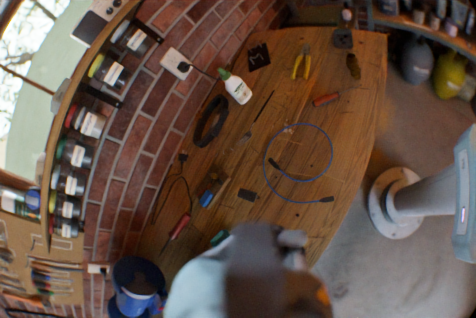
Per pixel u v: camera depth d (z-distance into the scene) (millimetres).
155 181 618
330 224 270
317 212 294
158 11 356
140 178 562
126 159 496
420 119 653
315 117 356
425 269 367
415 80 634
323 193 299
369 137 267
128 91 419
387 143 819
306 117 370
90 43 216
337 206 273
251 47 598
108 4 186
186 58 514
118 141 459
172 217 549
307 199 315
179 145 649
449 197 166
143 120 494
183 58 483
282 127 403
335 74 348
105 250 513
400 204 530
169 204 581
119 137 452
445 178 196
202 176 518
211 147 535
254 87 507
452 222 321
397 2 295
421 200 332
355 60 291
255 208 379
